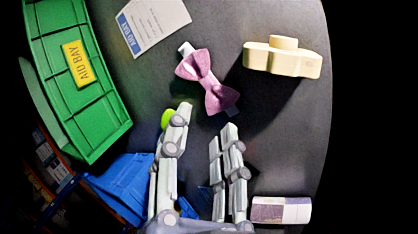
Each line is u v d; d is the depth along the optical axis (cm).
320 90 20.2
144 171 39.2
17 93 78.4
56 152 115.7
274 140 28.2
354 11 41.3
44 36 17.4
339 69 79.0
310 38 17.1
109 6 24.0
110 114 33.7
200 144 35.6
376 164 95.0
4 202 44.6
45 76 19.0
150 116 36.6
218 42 22.4
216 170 16.8
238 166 15.1
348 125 94.3
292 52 14.6
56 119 38.0
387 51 52.7
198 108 30.4
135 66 30.2
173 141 12.7
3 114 62.8
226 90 24.3
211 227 9.0
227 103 25.7
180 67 24.6
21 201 69.8
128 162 43.1
